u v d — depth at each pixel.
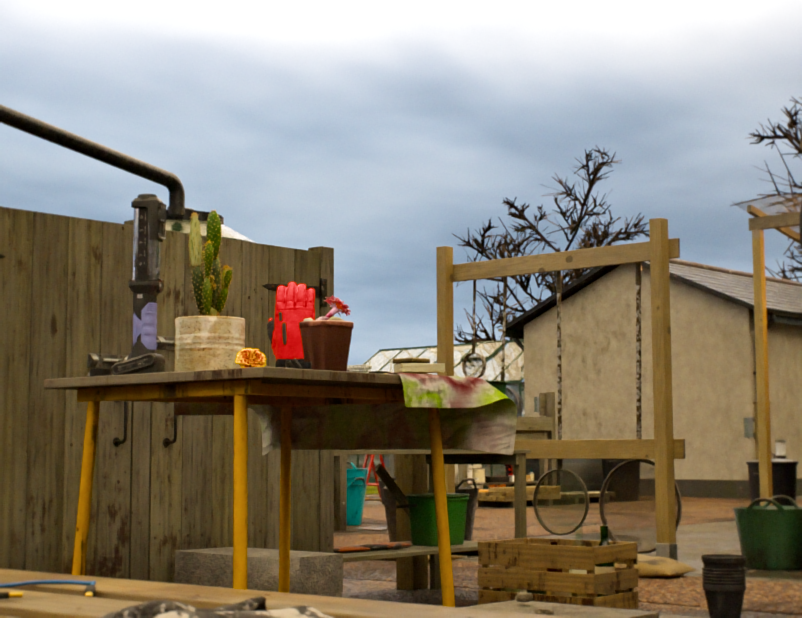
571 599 4.989
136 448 3.814
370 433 2.908
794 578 6.343
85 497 2.617
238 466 2.335
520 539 5.467
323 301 4.380
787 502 11.018
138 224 2.635
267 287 4.218
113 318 3.790
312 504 4.292
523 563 5.126
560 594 5.096
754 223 10.790
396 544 5.315
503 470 26.608
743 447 16.722
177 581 3.804
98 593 1.677
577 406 18.382
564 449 7.248
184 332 2.713
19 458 3.540
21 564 3.521
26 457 3.555
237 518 2.320
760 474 10.590
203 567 3.736
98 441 3.724
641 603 5.324
